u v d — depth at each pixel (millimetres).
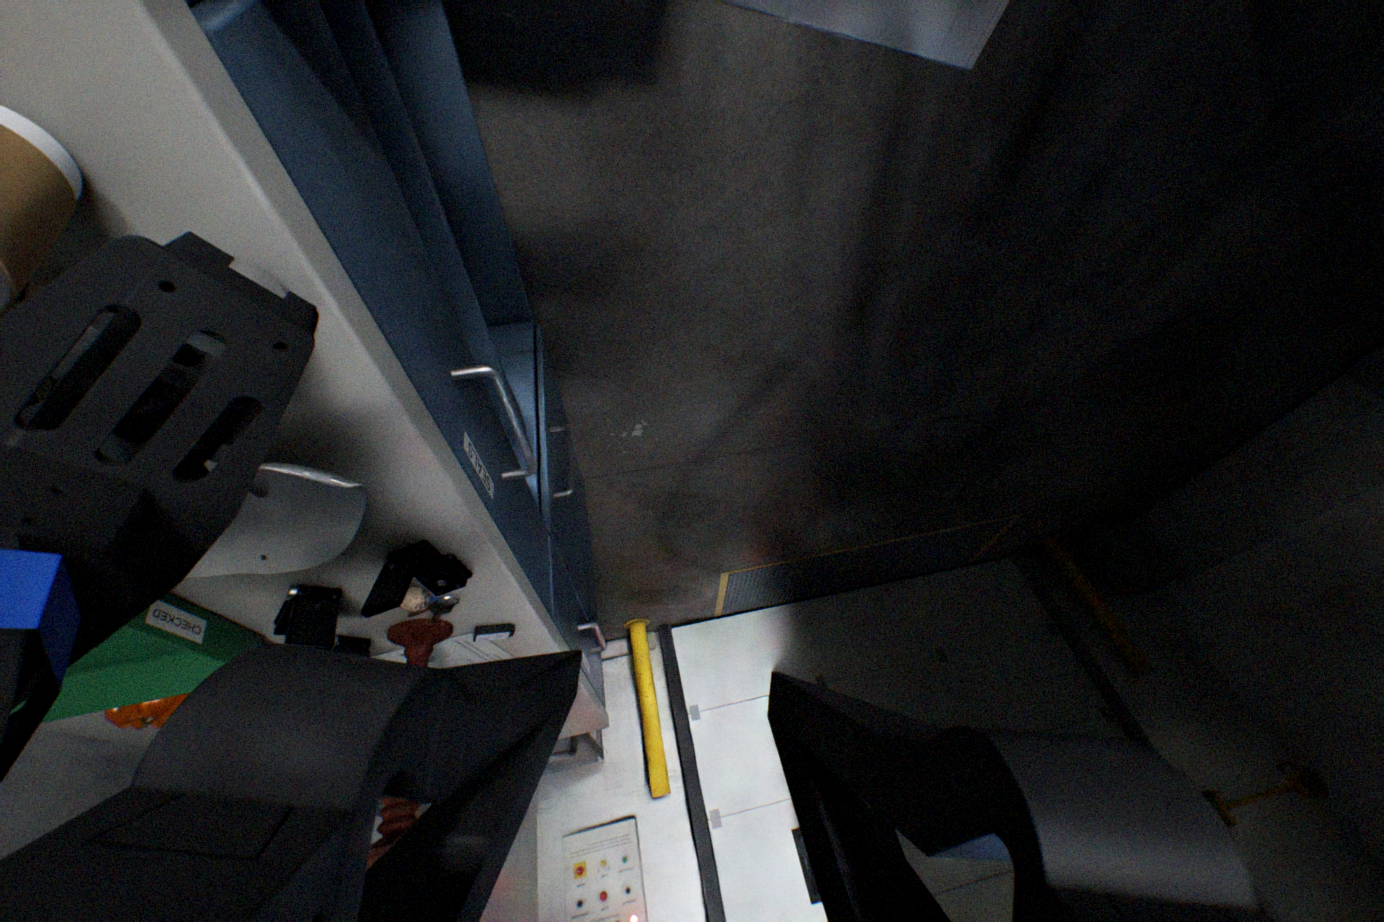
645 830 3013
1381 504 2692
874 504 2810
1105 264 1710
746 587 3403
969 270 1604
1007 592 3851
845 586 3827
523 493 736
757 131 1144
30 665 92
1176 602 3804
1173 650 3686
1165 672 3590
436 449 407
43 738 689
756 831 2935
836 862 78
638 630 3428
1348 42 1271
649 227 1269
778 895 2762
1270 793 2981
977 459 2642
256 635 554
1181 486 3647
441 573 507
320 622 480
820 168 1242
